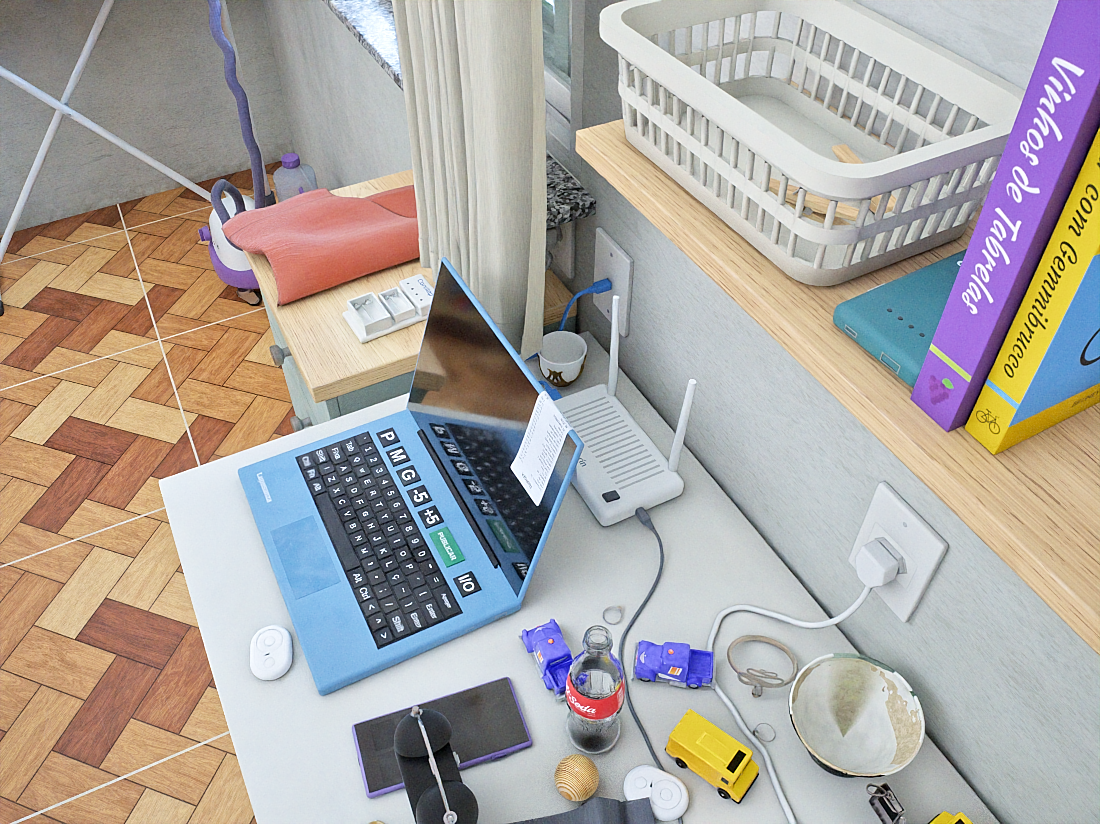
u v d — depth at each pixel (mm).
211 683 1699
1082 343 409
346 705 874
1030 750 739
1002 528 415
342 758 837
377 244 1292
